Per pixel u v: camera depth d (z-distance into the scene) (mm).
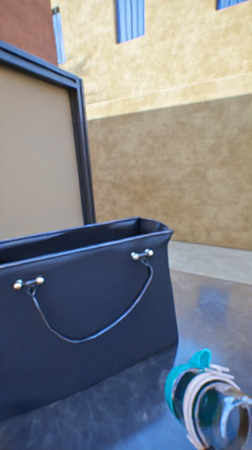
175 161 3083
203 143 2847
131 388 390
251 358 438
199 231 3206
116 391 386
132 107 3153
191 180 3053
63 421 345
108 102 3306
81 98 755
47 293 338
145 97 3028
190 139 2908
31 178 643
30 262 316
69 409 361
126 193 3607
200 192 3041
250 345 467
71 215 817
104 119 3415
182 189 3149
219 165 2832
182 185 3132
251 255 2827
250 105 2503
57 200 745
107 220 3954
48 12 891
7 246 413
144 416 346
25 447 316
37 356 346
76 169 818
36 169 656
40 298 335
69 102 753
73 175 806
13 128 578
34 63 581
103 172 3702
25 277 320
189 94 2763
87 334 375
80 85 743
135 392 383
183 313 572
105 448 310
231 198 2876
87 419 346
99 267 366
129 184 3533
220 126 2703
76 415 352
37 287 331
